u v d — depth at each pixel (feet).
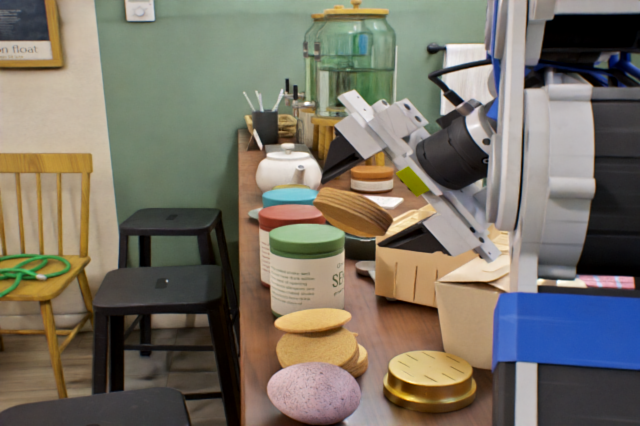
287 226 2.717
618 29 1.256
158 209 7.474
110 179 8.366
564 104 0.790
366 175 4.763
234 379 5.084
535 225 0.776
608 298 0.778
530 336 0.770
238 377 6.038
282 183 4.447
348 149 1.968
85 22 7.775
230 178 8.508
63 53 7.856
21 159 7.653
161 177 8.419
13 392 7.384
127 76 8.005
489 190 0.876
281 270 2.572
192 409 7.032
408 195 4.742
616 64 1.415
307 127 6.740
